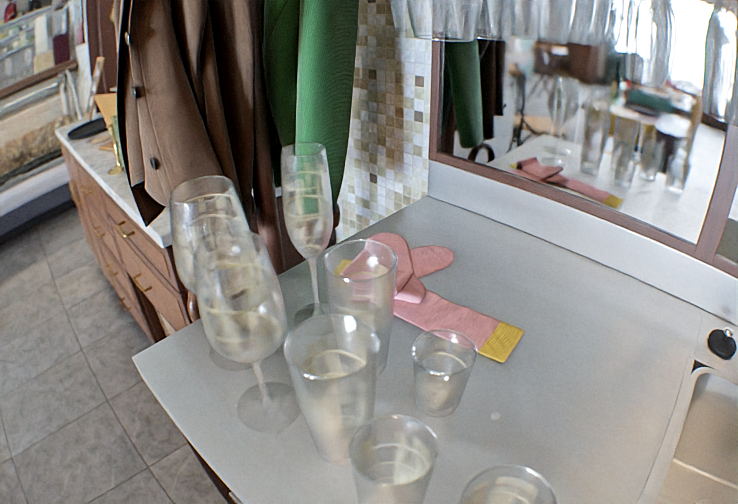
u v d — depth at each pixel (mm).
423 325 563
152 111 500
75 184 1679
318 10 581
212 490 1178
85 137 1476
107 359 1641
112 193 978
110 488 1106
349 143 1010
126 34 425
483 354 517
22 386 1413
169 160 535
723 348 467
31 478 1028
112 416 1383
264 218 776
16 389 1388
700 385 457
